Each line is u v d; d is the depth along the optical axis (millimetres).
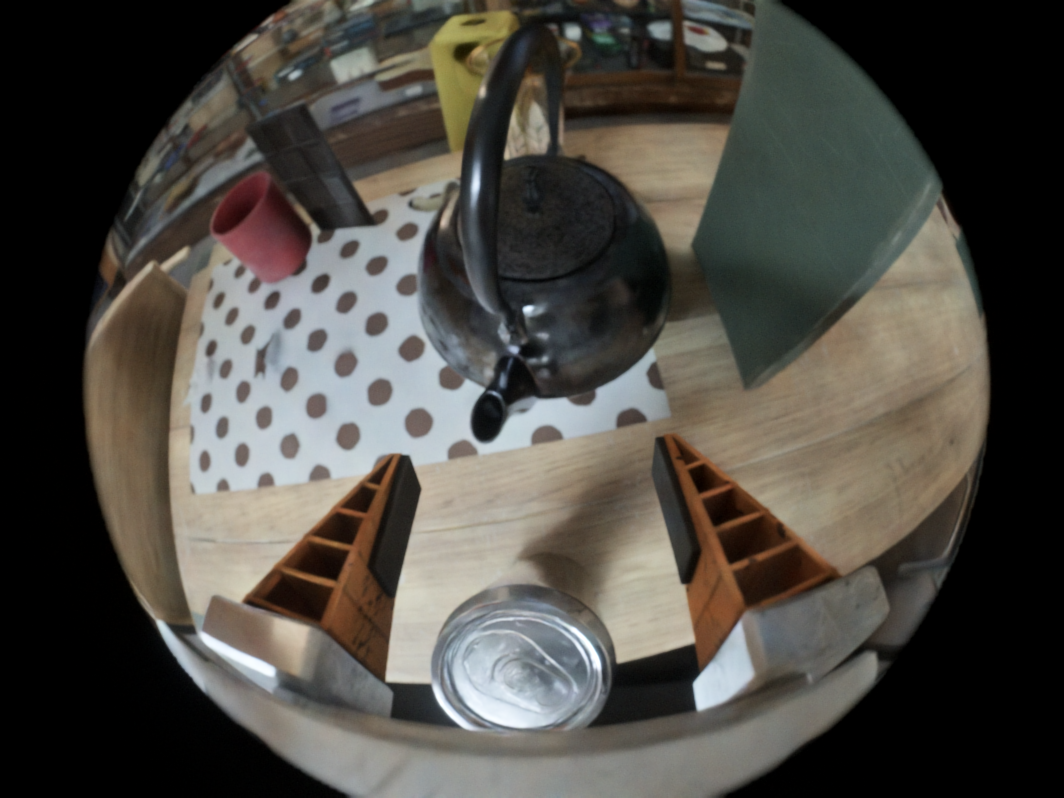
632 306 233
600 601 272
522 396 227
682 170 385
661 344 327
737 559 71
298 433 327
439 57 433
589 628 118
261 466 320
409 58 1359
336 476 313
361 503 84
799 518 274
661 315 263
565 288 218
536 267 221
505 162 252
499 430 198
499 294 166
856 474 278
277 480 315
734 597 51
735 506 73
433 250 239
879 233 123
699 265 346
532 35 131
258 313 372
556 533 290
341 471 314
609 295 223
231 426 335
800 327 212
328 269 378
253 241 314
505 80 120
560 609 121
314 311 364
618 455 304
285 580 62
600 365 249
